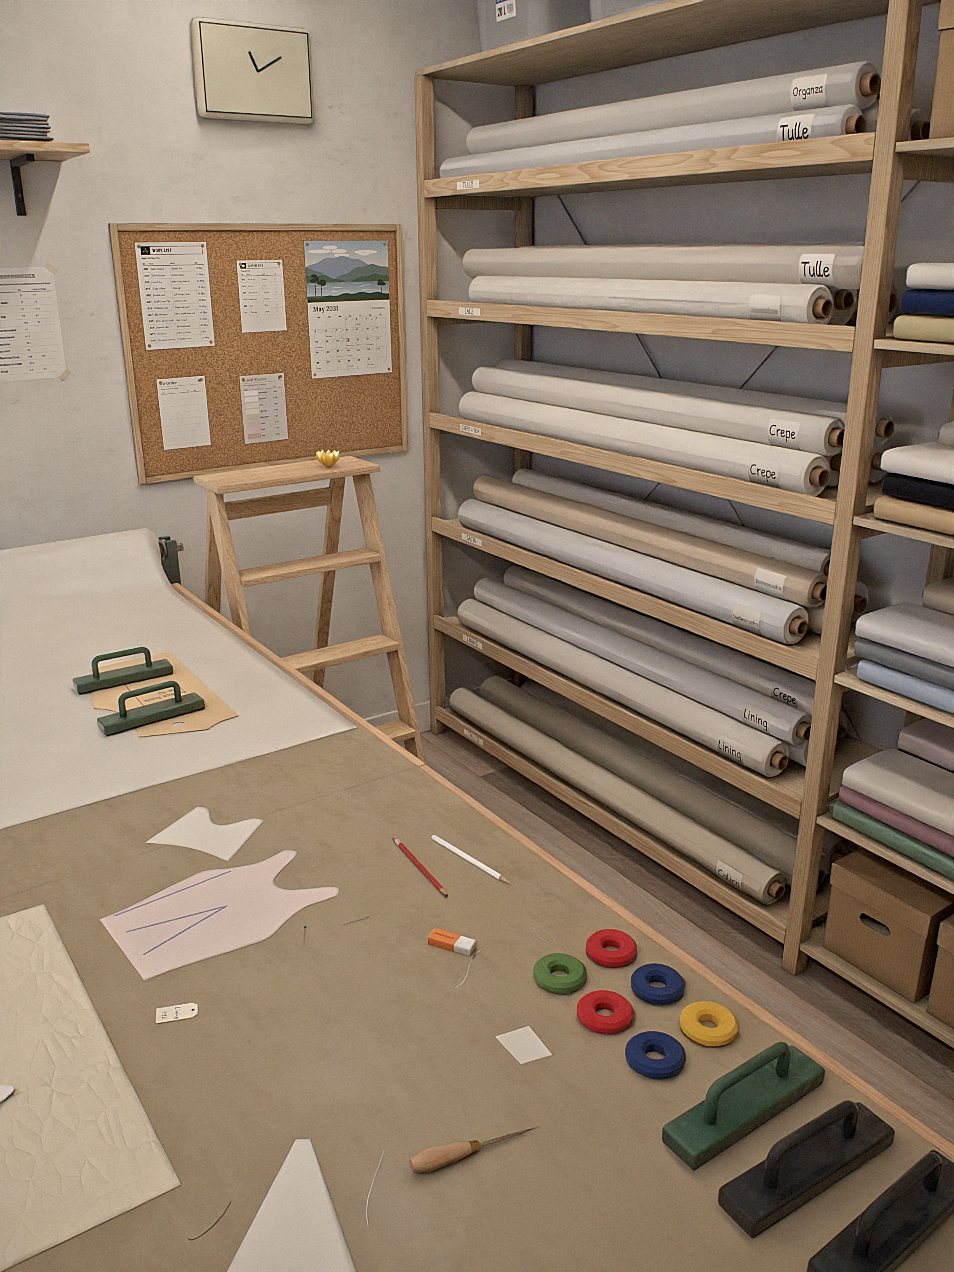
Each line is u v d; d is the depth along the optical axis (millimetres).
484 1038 1169
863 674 2264
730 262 2413
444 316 3319
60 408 2894
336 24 3026
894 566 2652
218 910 1401
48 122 2671
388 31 3121
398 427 3525
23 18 2570
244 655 2292
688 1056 1139
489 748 3633
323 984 1258
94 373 2920
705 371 3051
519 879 1468
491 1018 1200
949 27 1832
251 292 3099
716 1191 972
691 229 2983
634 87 3050
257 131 2986
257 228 3050
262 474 2701
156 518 3144
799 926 2560
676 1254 909
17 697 2082
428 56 3218
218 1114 1065
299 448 3337
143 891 1444
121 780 1749
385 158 3234
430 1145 1027
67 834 1588
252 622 3431
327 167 3136
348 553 2852
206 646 2347
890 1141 1011
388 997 1235
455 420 3389
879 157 1967
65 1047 1155
